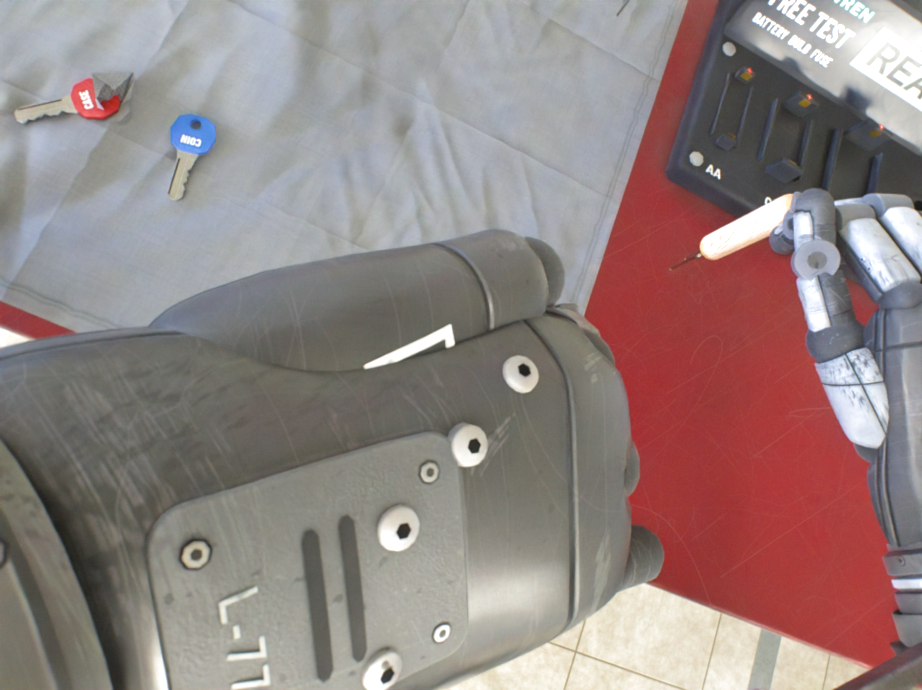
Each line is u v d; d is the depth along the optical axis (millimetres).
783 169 406
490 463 90
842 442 422
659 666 1307
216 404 72
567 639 1262
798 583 394
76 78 324
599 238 396
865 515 417
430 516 84
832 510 411
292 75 358
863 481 422
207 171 335
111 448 65
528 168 390
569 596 105
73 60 325
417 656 86
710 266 417
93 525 61
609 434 107
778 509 399
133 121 329
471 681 1196
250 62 352
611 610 1299
